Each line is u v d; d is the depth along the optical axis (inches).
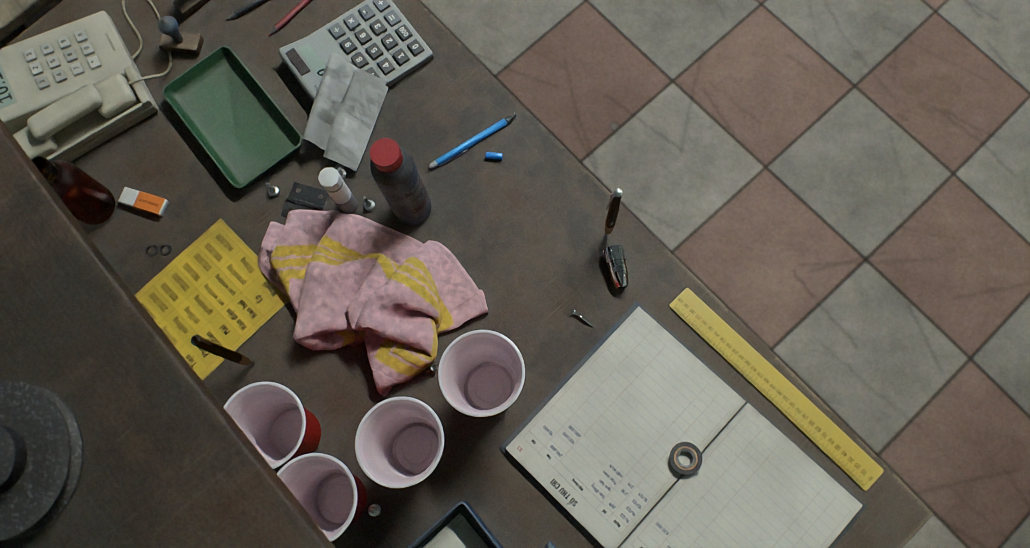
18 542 17.83
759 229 71.29
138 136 42.91
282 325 40.03
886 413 66.91
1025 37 75.25
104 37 43.45
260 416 37.25
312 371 39.40
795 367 68.12
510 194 41.39
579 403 38.13
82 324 19.07
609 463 37.39
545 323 39.61
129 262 41.13
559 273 40.24
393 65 42.78
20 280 19.40
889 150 72.76
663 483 37.09
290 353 39.66
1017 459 65.59
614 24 76.91
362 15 43.43
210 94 43.26
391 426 36.98
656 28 76.65
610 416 37.93
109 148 42.80
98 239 41.51
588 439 37.70
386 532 37.37
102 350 18.89
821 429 37.79
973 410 66.72
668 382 38.25
